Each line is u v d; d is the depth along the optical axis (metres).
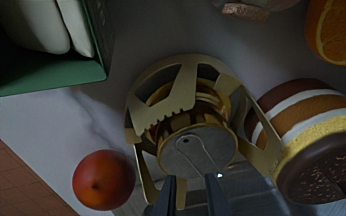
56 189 0.260
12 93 0.106
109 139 0.214
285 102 0.172
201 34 0.154
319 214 0.476
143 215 0.319
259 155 0.166
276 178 0.167
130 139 0.174
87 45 0.101
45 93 0.174
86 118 0.194
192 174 0.167
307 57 0.173
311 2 0.128
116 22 0.144
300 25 0.156
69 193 0.268
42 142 0.209
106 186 0.164
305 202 0.177
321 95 0.163
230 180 0.274
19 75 0.123
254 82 0.184
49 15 0.104
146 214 0.336
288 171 0.153
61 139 0.208
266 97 0.188
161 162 0.154
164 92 0.167
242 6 0.107
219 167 0.164
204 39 0.157
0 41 0.135
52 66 0.127
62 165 0.233
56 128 0.199
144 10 0.141
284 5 0.104
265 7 0.106
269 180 0.584
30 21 0.113
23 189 1.713
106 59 0.106
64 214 2.014
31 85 0.110
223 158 0.157
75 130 0.202
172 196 0.099
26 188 1.708
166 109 0.116
